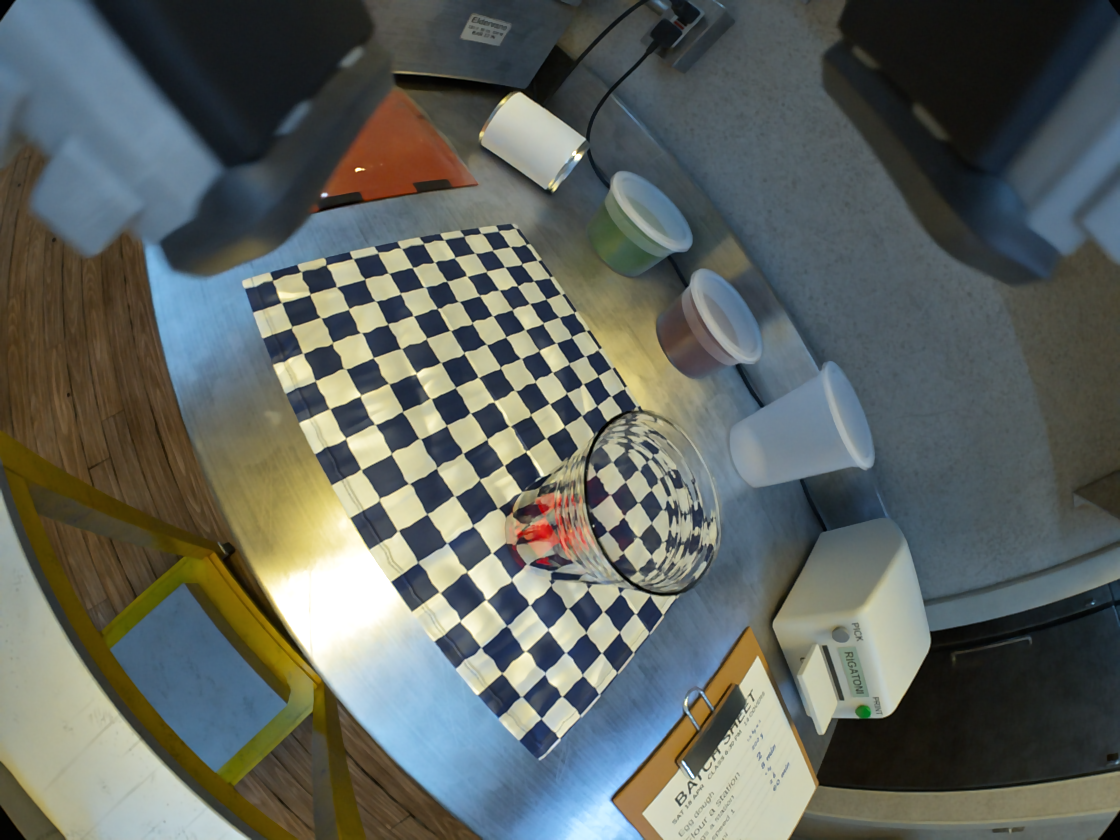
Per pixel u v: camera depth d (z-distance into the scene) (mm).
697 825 232
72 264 639
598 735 239
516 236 390
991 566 375
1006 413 323
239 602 601
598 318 409
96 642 114
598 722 244
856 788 886
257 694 485
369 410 247
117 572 567
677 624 316
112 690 99
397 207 322
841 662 316
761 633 370
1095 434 222
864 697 297
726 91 411
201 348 194
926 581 465
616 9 429
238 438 194
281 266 243
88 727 73
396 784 740
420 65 383
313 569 194
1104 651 402
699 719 283
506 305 346
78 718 71
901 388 424
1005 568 357
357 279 275
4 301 439
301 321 240
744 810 261
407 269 303
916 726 925
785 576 430
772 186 438
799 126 377
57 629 85
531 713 223
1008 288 278
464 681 213
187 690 411
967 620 407
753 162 439
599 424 352
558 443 320
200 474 791
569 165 400
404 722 183
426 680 201
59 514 165
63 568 462
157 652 406
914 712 990
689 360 430
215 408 190
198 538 558
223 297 212
